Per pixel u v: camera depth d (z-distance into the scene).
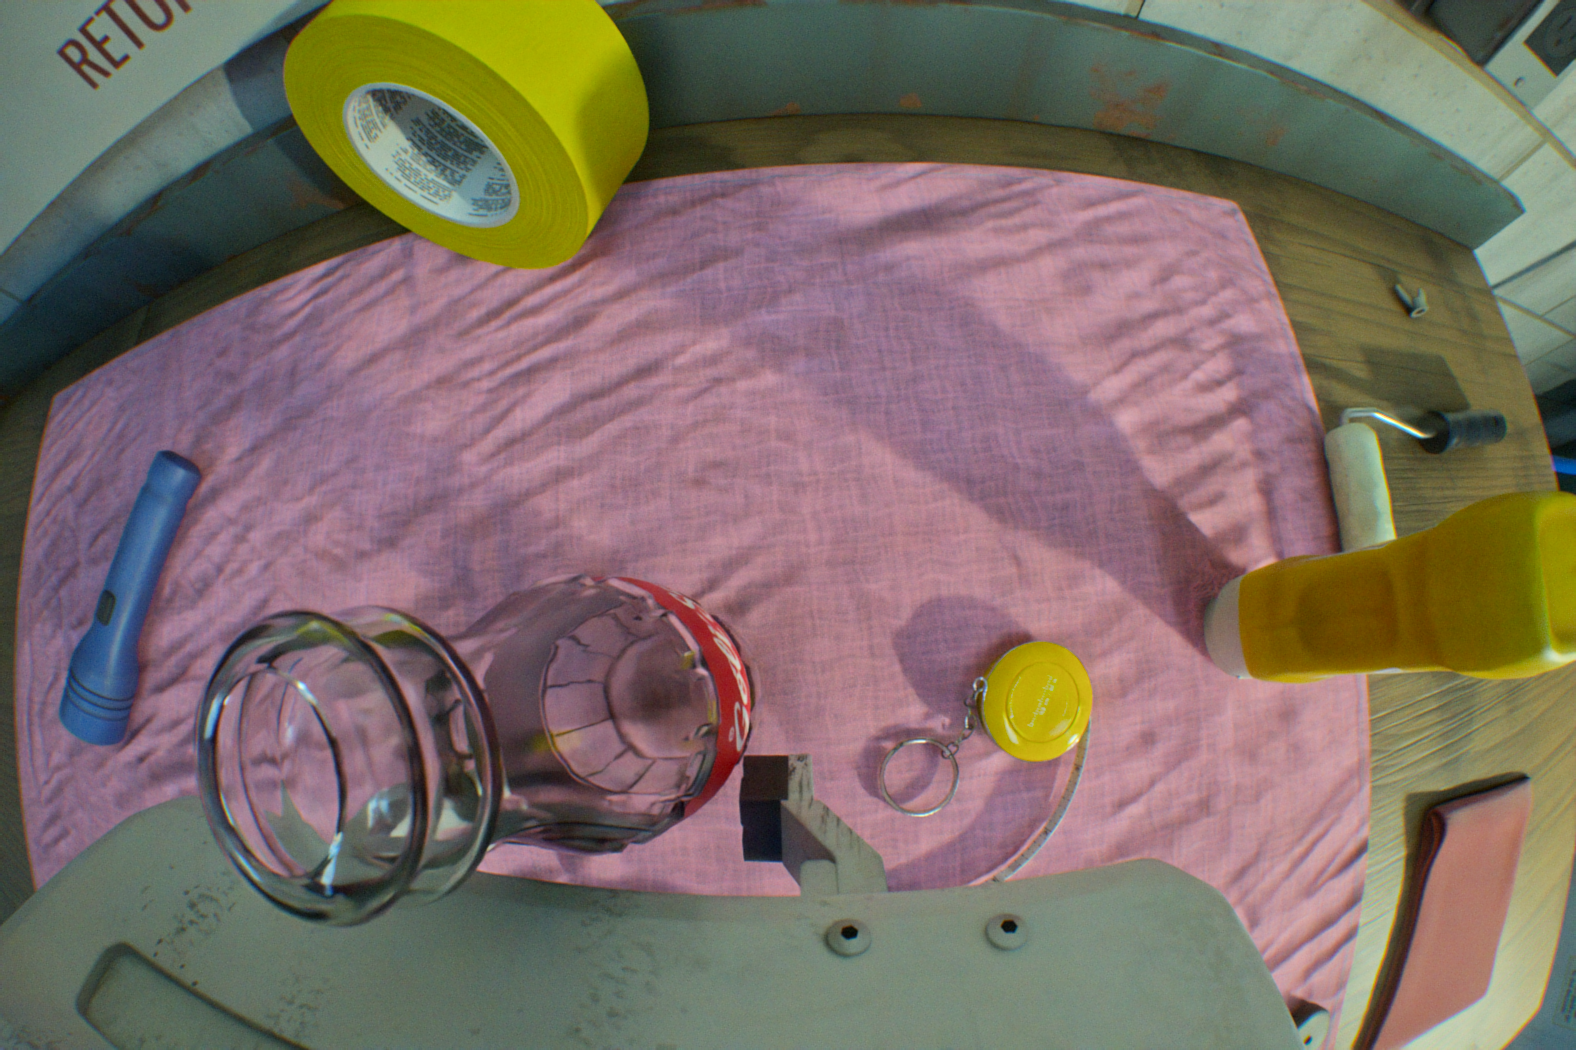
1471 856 0.154
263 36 0.138
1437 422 0.190
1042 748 0.179
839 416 0.217
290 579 0.214
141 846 0.060
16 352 0.225
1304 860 0.173
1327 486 0.204
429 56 0.115
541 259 0.222
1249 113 0.206
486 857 0.189
